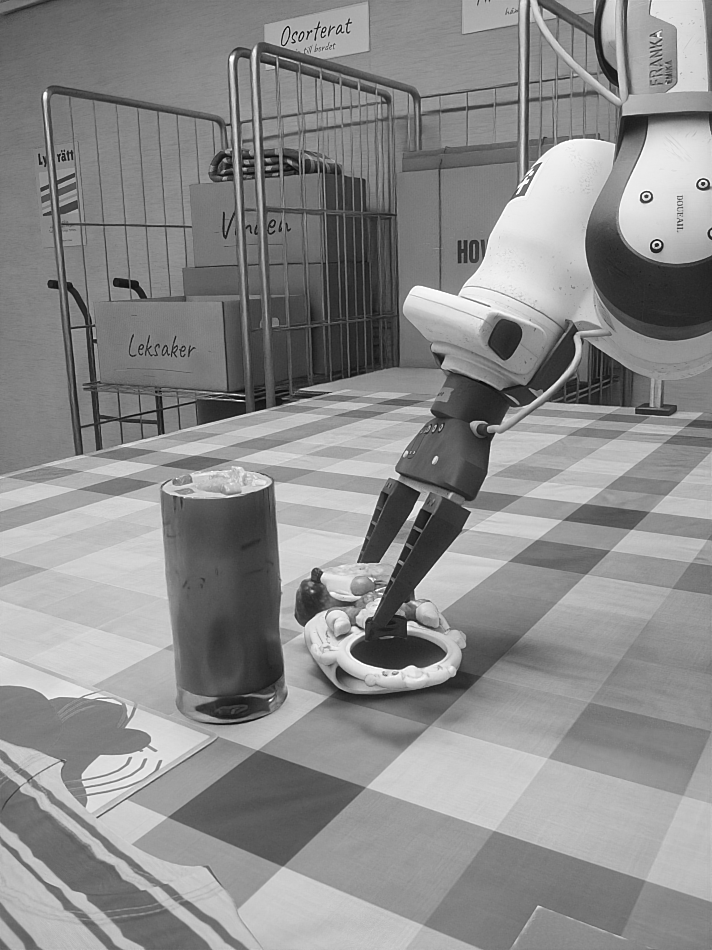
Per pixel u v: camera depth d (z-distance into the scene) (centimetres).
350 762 49.0
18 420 420.4
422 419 154.9
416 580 54.3
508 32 250.9
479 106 260.5
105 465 125.6
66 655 63.6
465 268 244.5
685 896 37.7
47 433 409.8
